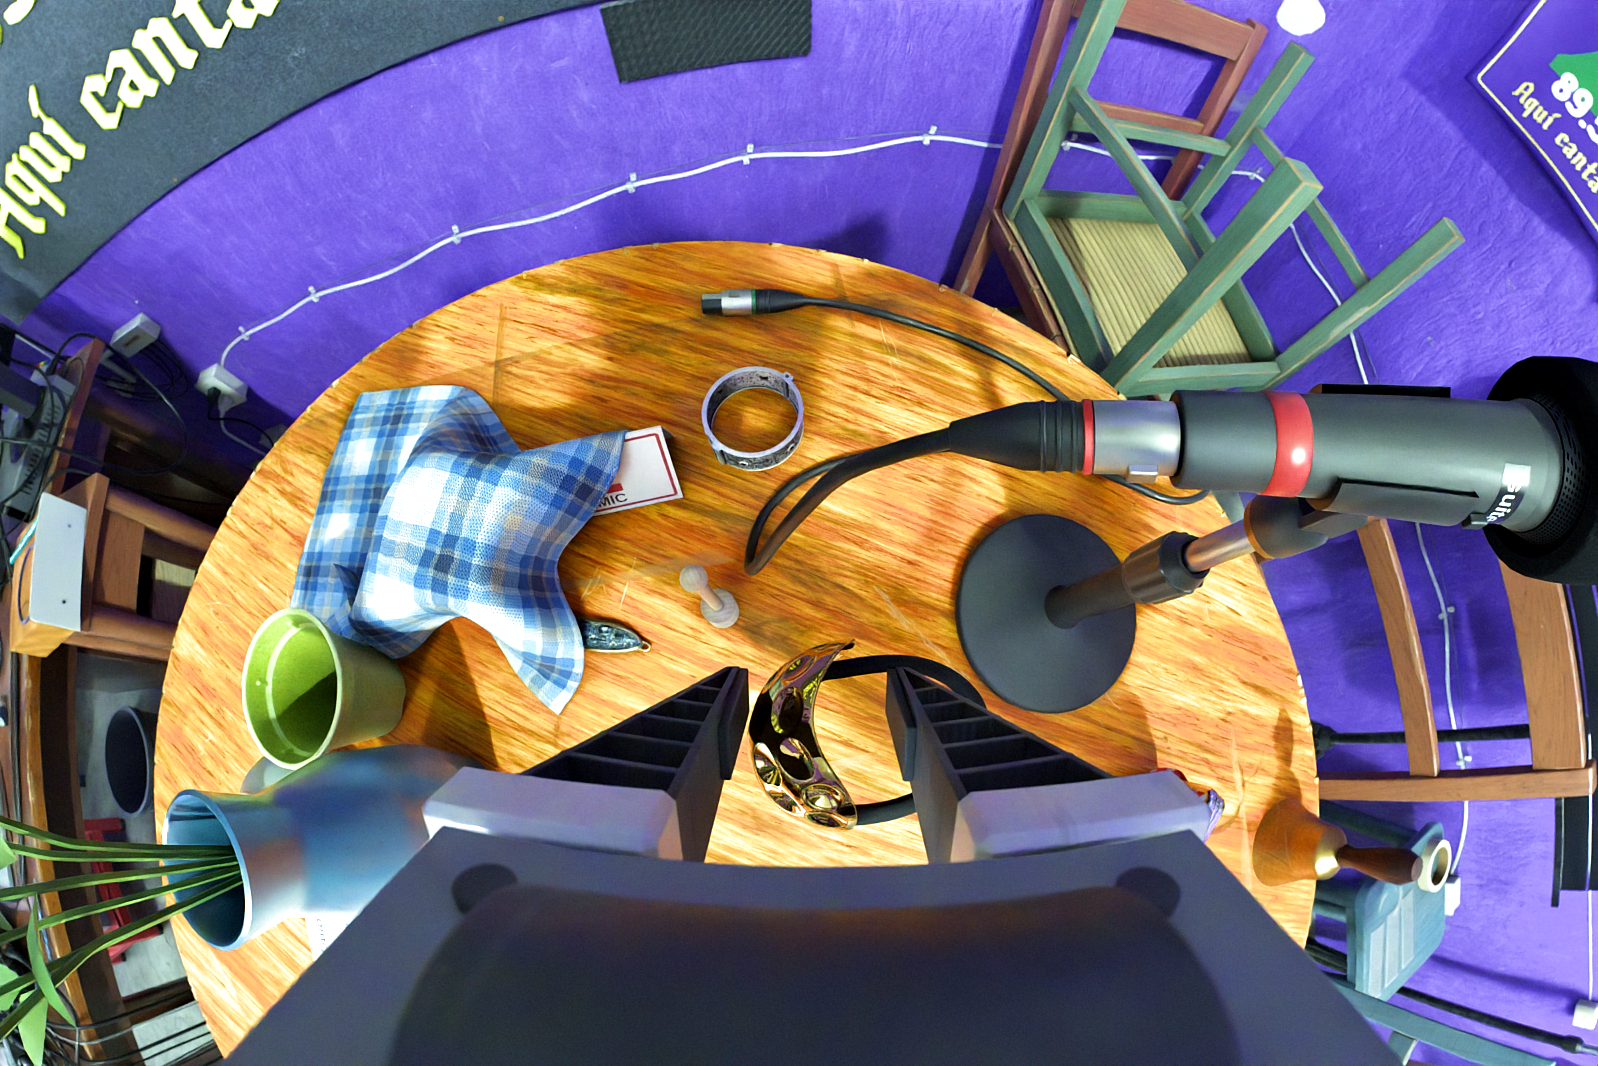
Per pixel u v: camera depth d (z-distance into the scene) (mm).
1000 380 397
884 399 387
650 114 662
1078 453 131
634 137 695
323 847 155
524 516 275
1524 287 385
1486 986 400
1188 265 484
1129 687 343
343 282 751
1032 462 138
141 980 657
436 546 255
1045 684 326
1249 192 907
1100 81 670
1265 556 160
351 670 254
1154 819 54
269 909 118
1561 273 310
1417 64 394
